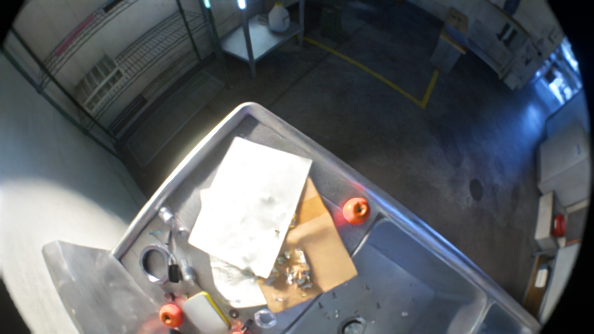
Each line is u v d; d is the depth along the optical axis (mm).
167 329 354
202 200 519
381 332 606
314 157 551
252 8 1862
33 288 130
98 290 272
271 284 434
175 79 1737
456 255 417
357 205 454
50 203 344
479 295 392
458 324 397
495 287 351
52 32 538
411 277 691
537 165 1391
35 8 333
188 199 522
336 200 515
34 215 249
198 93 1795
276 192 520
